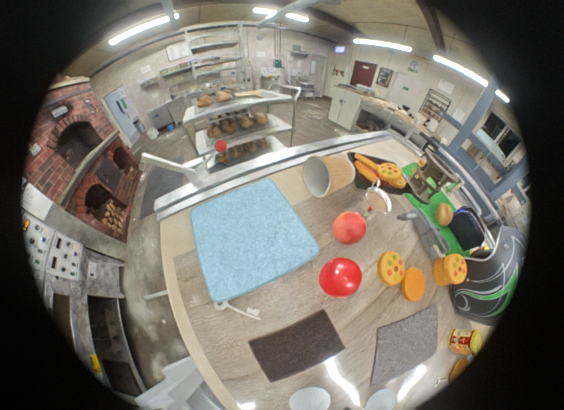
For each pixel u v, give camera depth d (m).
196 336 0.136
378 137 0.567
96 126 0.620
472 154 0.983
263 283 0.206
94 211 0.764
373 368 0.081
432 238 0.192
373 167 0.304
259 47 2.408
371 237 0.253
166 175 1.664
